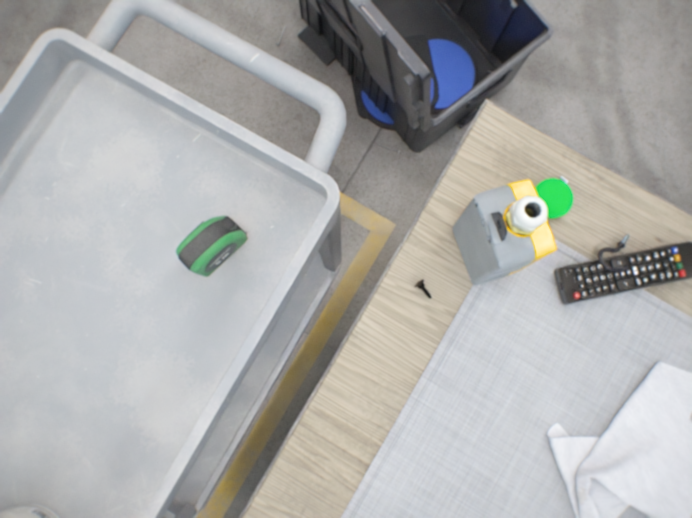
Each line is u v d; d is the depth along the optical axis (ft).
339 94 5.068
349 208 4.940
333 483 2.136
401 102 4.030
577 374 2.183
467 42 5.125
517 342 2.197
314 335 4.804
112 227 2.305
